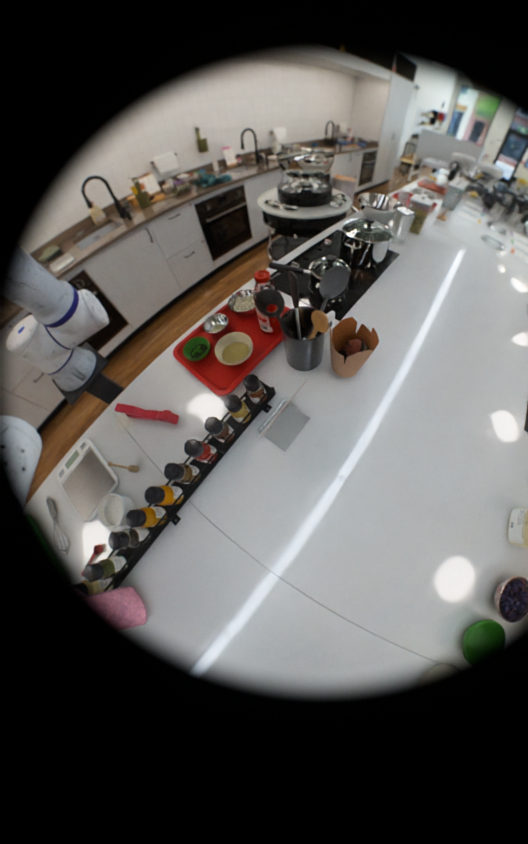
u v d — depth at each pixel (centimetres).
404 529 49.1
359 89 256.0
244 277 233.1
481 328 85.3
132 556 36.0
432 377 71.6
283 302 47.3
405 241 115.9
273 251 189.2
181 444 56.2
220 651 32.0
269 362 70.9
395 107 280.6
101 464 48.8
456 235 129.0
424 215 113.8
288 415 62.7
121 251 132.6
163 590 37.5
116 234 123.0
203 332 74.7
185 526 46.0
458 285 98.9
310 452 58.0
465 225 141.1
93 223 136.4
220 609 37.2
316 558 45.2
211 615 36.2
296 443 58.9
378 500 52.6
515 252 129.8
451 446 60.3
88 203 109.4
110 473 48.3
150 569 39.5
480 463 57.8
